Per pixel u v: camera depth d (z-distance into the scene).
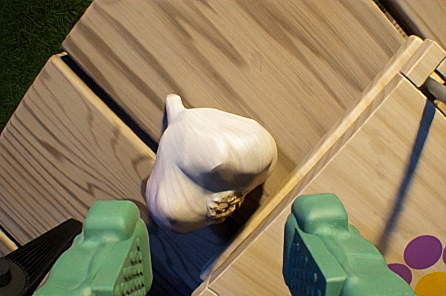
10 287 0.159
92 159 0.240
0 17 0.966
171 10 0.200
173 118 0.200
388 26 0.186
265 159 0.177
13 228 0.273
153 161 0.234
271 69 0.203
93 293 0.089
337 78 0.200
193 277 0.260
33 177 0.252
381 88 0.182
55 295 0.086
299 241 0.115
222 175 0.172
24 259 0.183
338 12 0.188
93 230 0.111
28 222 0.268
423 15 0.180
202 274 0.238
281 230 0.189
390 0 0.182
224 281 0.205
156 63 0.212
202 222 0.190
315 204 0.117
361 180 0.173
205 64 0.208
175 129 0.183
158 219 0.184
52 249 0.195
